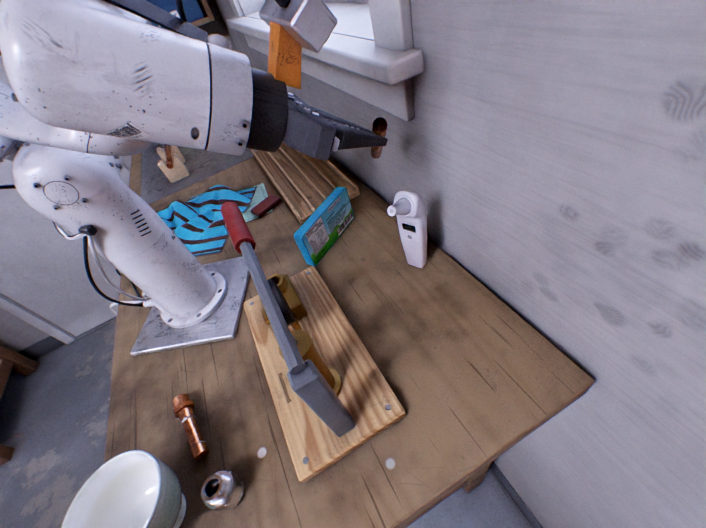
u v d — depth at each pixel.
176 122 0.216
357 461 0.358
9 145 0.383
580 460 0.498
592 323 0.335
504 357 0.398
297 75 0.253
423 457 0.346
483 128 0.337
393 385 0.406
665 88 0.191
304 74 0.768
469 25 0.290
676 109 0.191
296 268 0.596
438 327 0.446
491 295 0.461
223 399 0.448
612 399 0.365
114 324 1.940
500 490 0.997
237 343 0.509
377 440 0.368
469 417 0.362
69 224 0.388
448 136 0.395
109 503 0.345
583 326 0.349
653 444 0.342
